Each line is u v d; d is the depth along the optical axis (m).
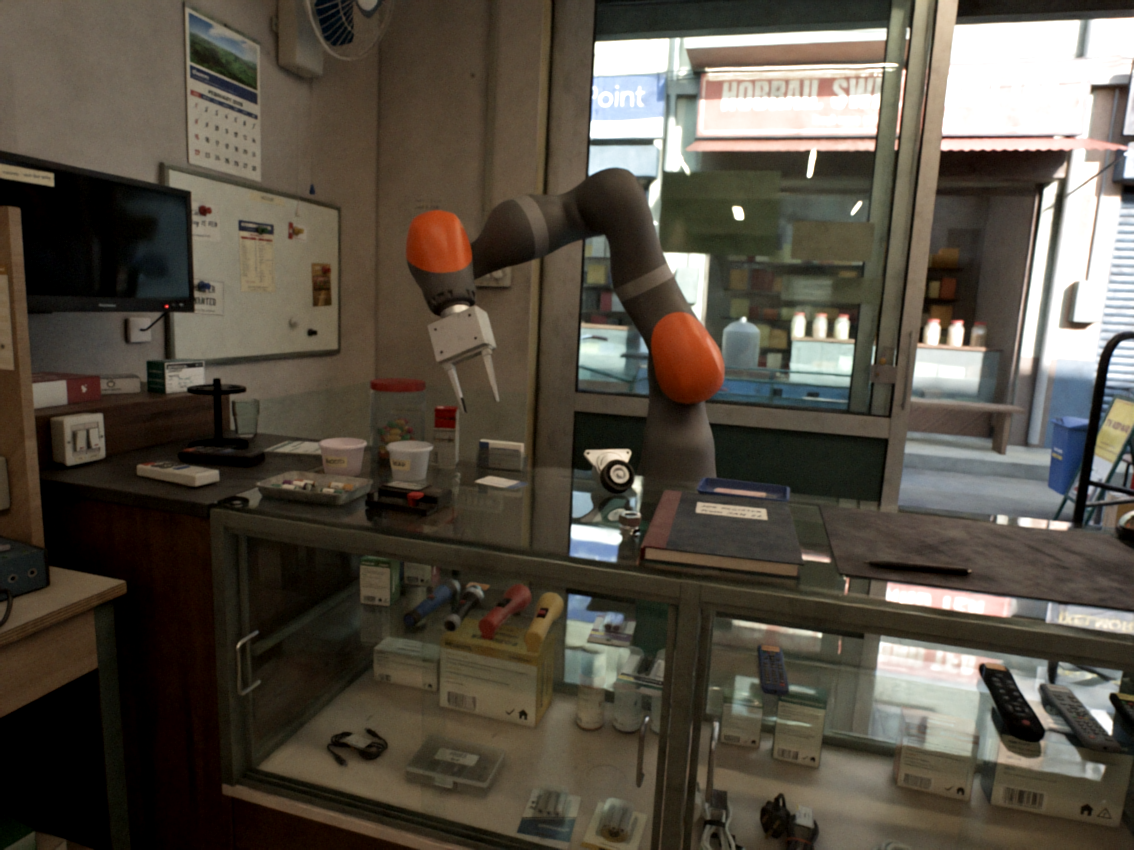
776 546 0.933
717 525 1.014
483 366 2.633
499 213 1.405
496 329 2.599
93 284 1.349
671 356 1.492
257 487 1.167
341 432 2.569
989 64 5.872
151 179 1.690
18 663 0.901
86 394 1.341
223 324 1.943
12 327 1.006
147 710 1.164
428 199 2.602
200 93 1.802
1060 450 4.381
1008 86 5.857
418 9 2.513
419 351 2.696
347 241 2.499
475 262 1.466
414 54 2.540
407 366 2.718
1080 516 2.106
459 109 2.523
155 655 1.141
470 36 2.476
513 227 1.390
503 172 2.511
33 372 1.453
